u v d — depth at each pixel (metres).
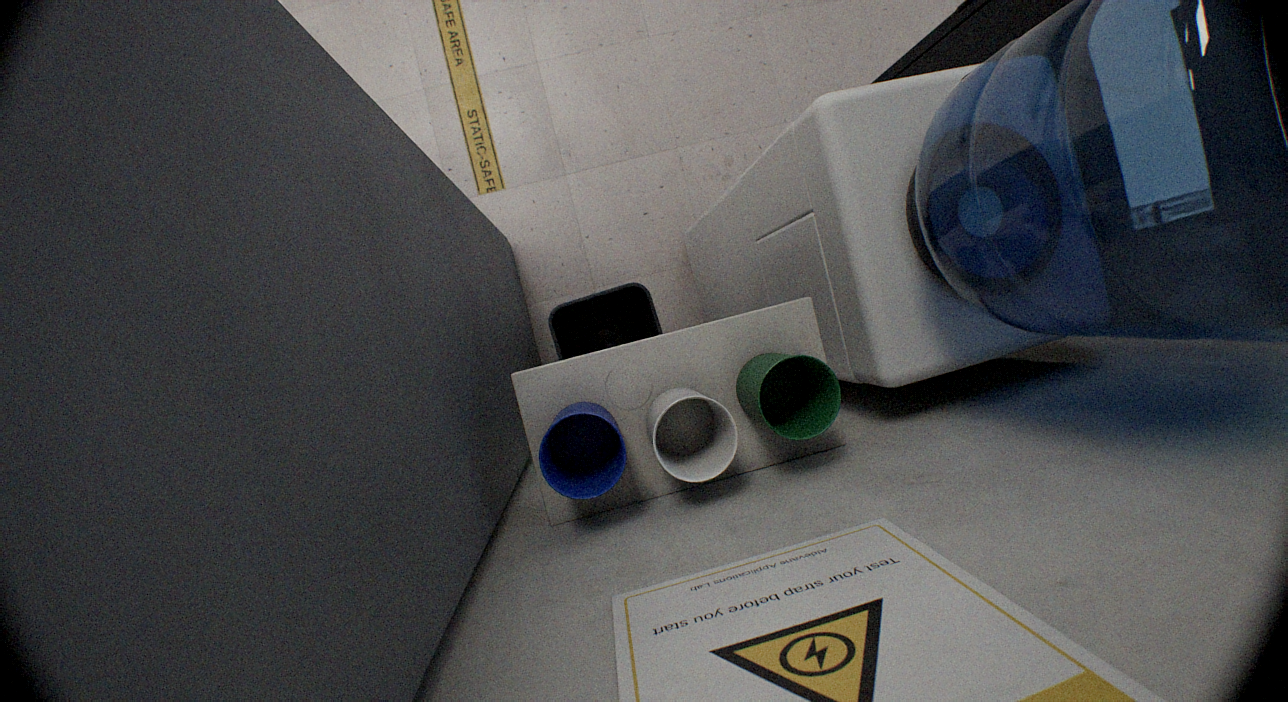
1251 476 0.336
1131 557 0.308
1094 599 0.285
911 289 0.642
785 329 0.667
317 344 0.338
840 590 0.369
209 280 0.246
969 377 0.829
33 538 0.133
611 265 1.598
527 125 1.577
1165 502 0.350
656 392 0.658
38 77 0.162
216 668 0.189
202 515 0.206
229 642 0.200
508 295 1.256
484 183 1.572
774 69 1.618
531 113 1.577
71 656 0.132
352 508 0.329
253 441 0.252
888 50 1.638
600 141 1.590
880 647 0.301
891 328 0.642
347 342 0.382
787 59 1.620
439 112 1.561
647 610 0.409
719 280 1.297
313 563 0.273
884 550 0.405
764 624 0.354
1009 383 0.740
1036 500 0.413
